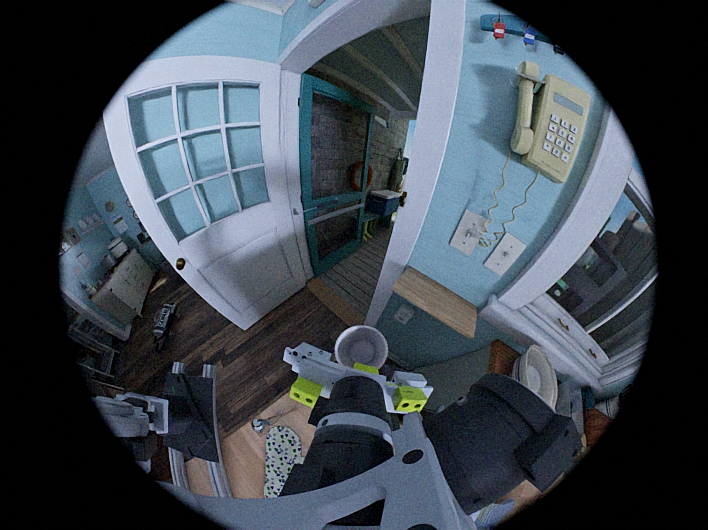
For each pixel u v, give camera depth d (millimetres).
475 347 395
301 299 1397
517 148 83
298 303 1354
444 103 124
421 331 591
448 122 150
